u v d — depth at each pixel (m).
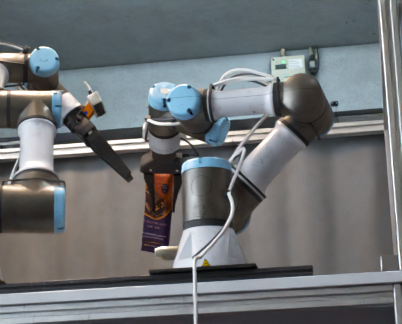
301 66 5.554
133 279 2.021
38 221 2.163
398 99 2.025
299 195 3.086
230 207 2.094
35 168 2.206
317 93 2.121
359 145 3.099
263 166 2.207
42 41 5.452
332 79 5.577
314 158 3.110
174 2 5.084
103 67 5.777
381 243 3.013
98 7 5.110
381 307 2.170
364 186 3.065
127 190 3.177
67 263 3.130
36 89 2.576
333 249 3.044
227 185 2.099
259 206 3.100
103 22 5.265
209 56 5.689
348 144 3.110
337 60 5.599
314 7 5.177
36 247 3.158
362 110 5.525
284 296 1.970
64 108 2.575
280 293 1.973
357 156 3.094
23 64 2.498
